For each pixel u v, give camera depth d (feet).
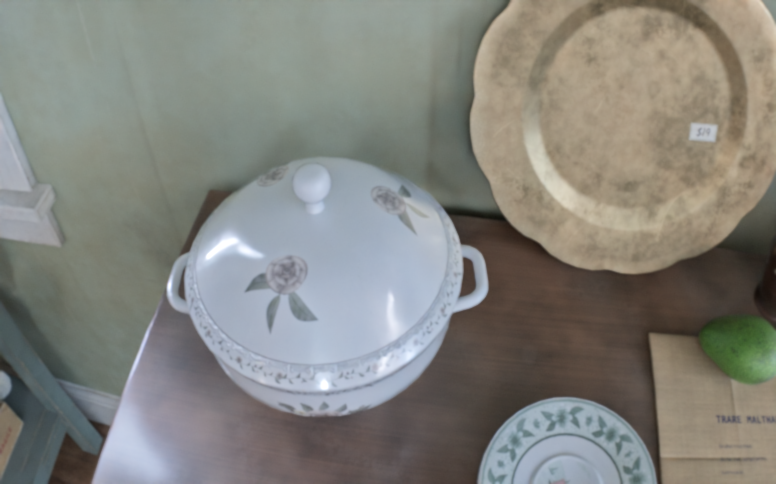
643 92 1.542
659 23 1.426
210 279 1.264
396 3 1.564
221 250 1.264
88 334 3.239
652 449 1.433
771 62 1.364
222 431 1.497
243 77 1.814
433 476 1.420
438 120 1.827
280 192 1.313
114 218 2.416
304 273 1.180
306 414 1.283
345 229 1.239
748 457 1.370
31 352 3.183
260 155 2.041
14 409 3.508
